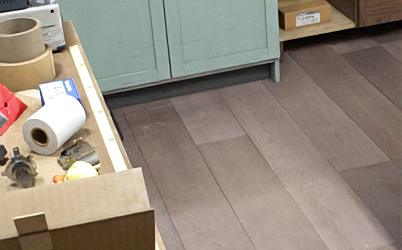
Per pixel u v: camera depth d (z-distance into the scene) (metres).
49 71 1.457
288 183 2.737
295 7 3.574
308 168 2.808
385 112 3.106
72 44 1.606
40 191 0.717
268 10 3.235
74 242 0.722
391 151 2.860
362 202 2.607
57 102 1.248
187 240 2.509
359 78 3.373
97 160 1.126
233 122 3.135
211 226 2.562
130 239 0.741
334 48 3.651
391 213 2.545
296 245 2.443
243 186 2.744
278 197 2.671
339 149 2.899
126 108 3.309
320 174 2.769
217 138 3.038
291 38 3.515
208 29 3.206
